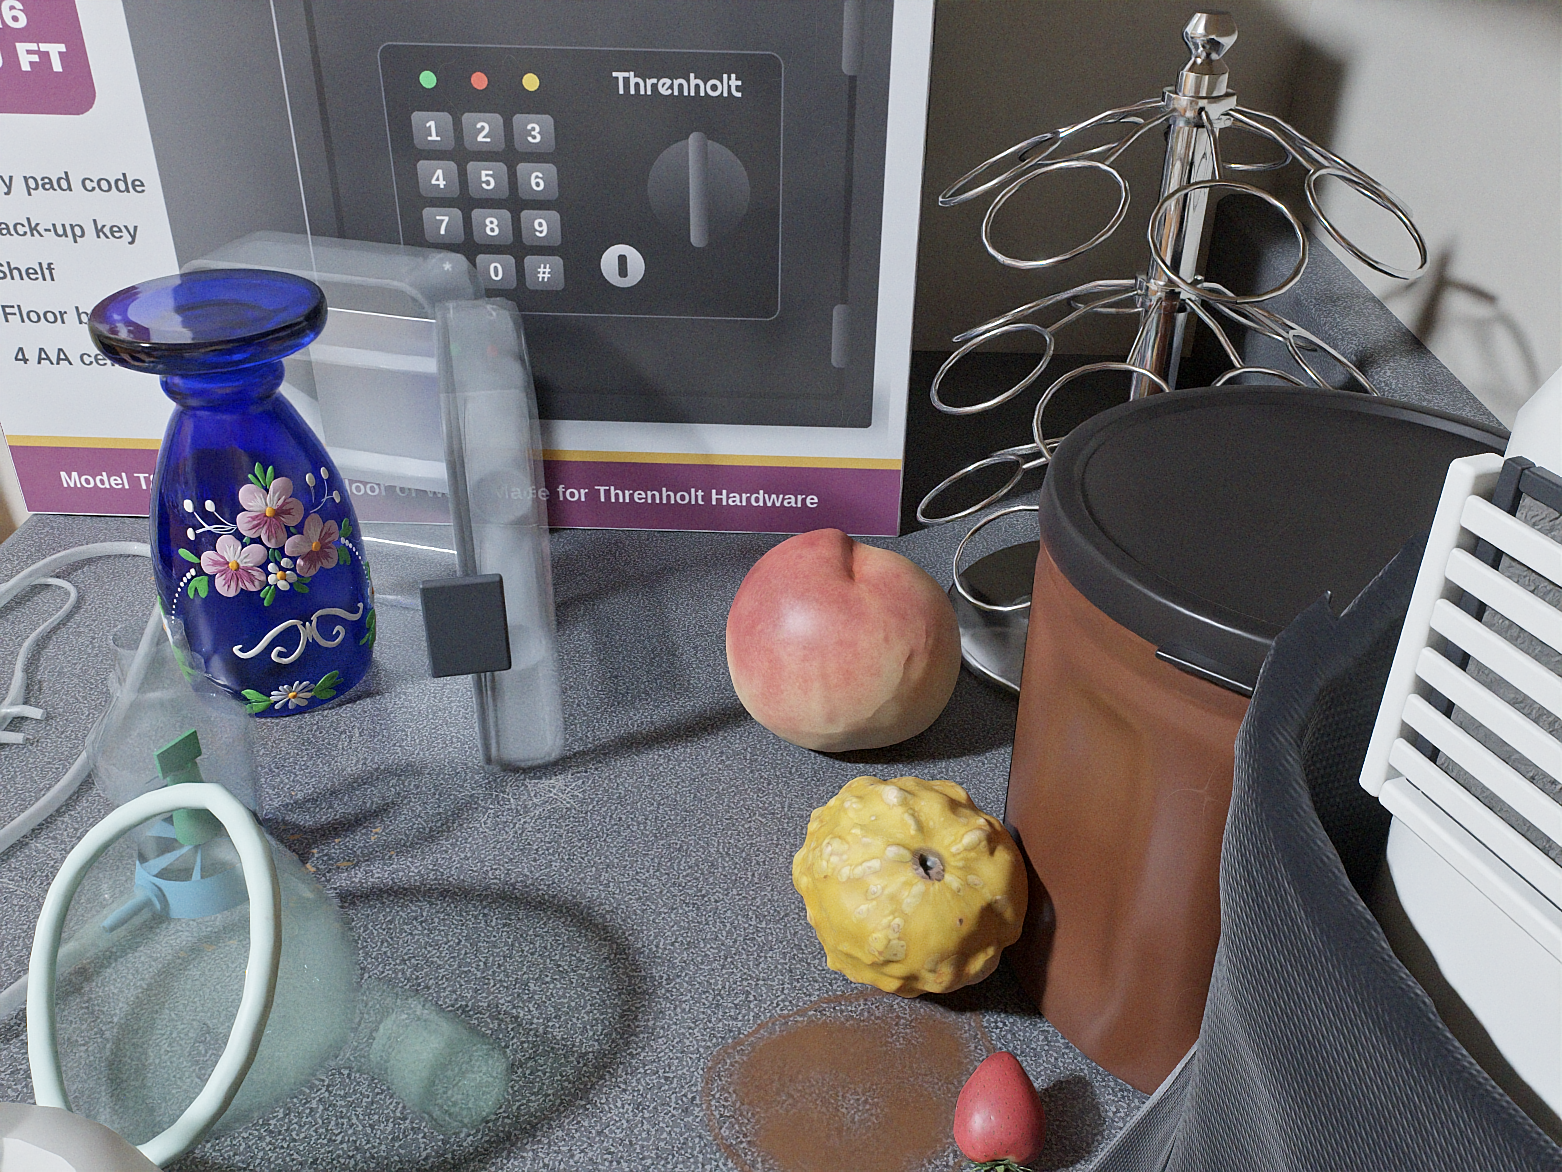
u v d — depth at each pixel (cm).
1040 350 85.2
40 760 50.0
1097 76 76.9
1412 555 20.1
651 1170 36.1
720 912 44.1
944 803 38.8
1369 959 18.8
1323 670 20.4
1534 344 50.8
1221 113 46.6
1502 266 53.3
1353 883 23.4
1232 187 44.3
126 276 59.2
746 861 46.1
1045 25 75.6
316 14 53.7
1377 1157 19.1
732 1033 39.9
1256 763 20.2
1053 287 83.1
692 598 60.2
